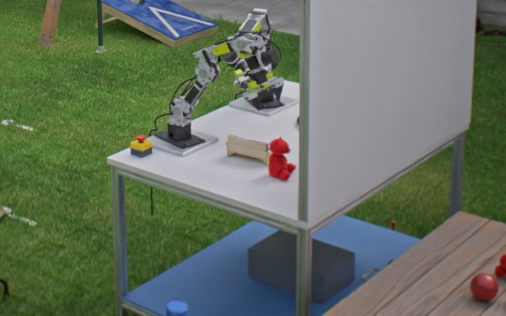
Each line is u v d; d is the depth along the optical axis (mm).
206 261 4903
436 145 4570
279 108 4981
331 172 3903
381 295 3849
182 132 4575
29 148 6896
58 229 5760
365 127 4052
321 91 3768
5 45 9310
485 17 9483
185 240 5598
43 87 8082
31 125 7320
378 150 4159
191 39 9328
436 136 4543
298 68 8414
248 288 4653
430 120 4476
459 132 4732
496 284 3761
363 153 4069
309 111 3727
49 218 5875
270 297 4574
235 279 4734
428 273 3999
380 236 5111
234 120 4885
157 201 6104
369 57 3998
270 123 4836
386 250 4970
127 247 5542
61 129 7234
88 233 5702
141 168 4357
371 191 4215
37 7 10611
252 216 4017
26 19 10175
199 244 5567
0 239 5665
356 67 3934
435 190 6119
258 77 4314
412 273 4002
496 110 7404
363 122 4034
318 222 3894
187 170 4327
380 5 4006
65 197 6130
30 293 5088
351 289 4626
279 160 4220
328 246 4735
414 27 4244
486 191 6115
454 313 3718
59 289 5108
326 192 3896
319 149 3814
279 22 9901
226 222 5771
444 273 3997
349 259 4639
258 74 4311
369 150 4102
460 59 4617
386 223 5748
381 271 4022
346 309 3760
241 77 4649
